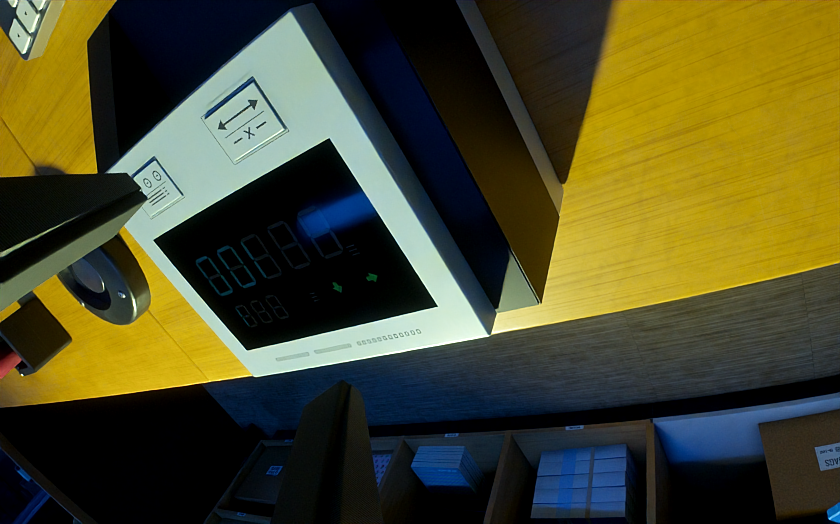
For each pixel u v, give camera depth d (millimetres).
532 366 1514
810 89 130
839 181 141
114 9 159
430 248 115
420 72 102
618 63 148
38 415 1541
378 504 67
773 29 126
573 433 1451
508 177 130
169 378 401
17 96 267
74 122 259
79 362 474
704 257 174
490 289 129
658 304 1227
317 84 100
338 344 151
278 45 97
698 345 1250
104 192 62
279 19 94
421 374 1736
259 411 2372
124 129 157
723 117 145
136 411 1852
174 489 1882
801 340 1127
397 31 98
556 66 156
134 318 332
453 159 110
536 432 1511
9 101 273
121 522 1663
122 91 159
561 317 213
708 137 150
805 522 917
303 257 133
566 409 1571
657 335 1281
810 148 139
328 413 79
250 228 133
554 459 1497
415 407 1865
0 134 297
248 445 2244
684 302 1195
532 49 156
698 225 168
